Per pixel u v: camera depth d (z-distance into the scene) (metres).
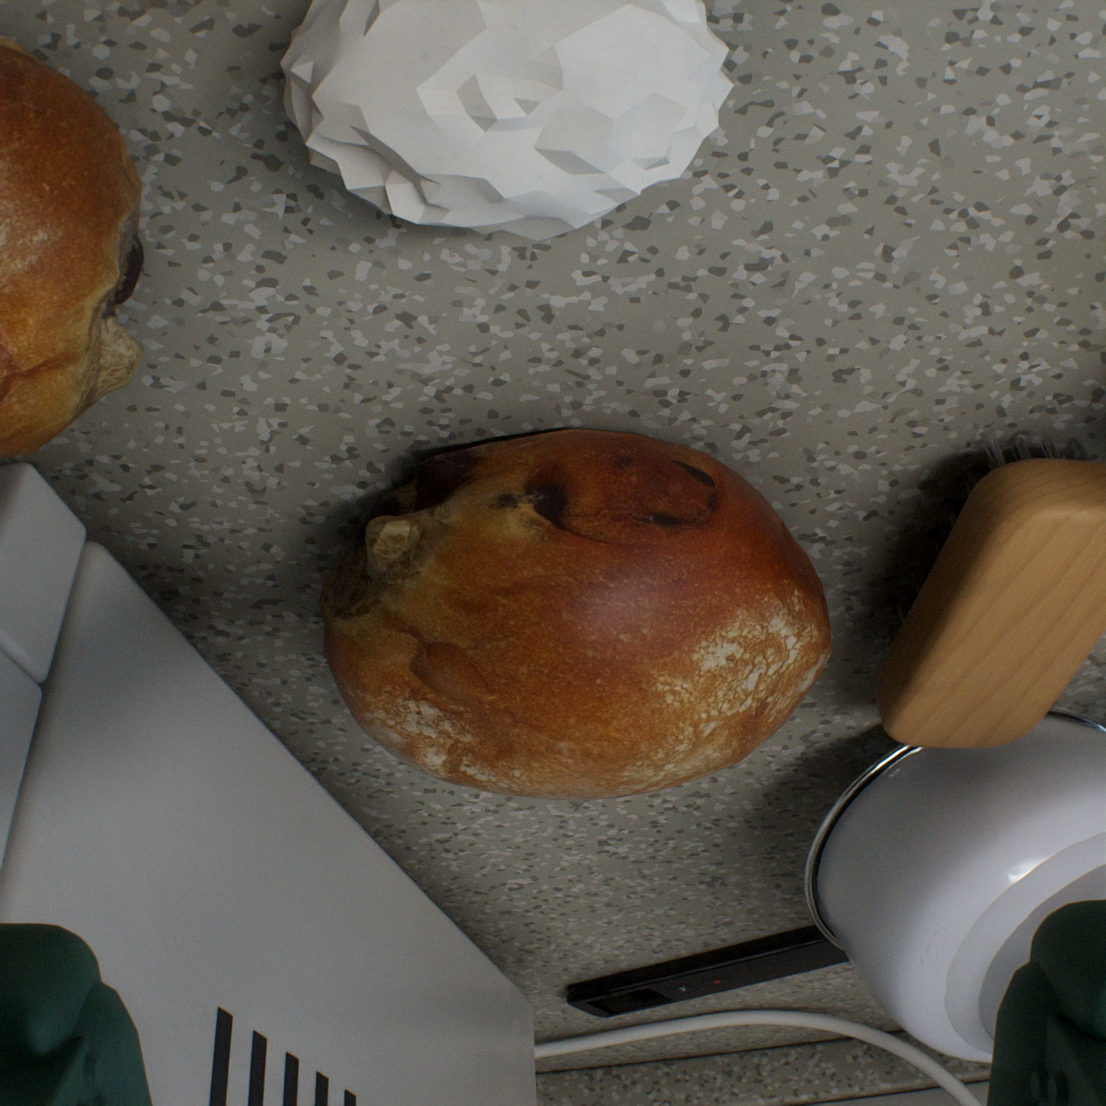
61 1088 0.089
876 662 0.366
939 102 0.234
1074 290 0.268
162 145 0.235
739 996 0.549
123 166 0.222
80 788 0.263
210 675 0.331
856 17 0.220
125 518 0.312
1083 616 0.300
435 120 0.187
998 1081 0.103
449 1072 0.407
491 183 0.195
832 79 0.230
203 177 0.241
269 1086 0.299
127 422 0.289
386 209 0.212
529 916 0.481
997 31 0.222
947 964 0.332
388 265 0.260
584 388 0.286
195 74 0.224
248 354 0.276
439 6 0.181
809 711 0.384
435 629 0.278
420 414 0.291
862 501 0.316
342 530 0.318
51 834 0.249
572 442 0.284
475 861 0.447
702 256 0.260
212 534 0.318
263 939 0.319
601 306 0.269
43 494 0.278
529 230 0.216
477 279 0.263
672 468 0.283
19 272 0.206
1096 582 0.290
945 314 0.273
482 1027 0.447
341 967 0.356
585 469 0.278
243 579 0.331
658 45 0.190
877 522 0.322
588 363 0.281
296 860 0.349
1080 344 0.280
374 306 0.267
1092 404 0.294
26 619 0.261
